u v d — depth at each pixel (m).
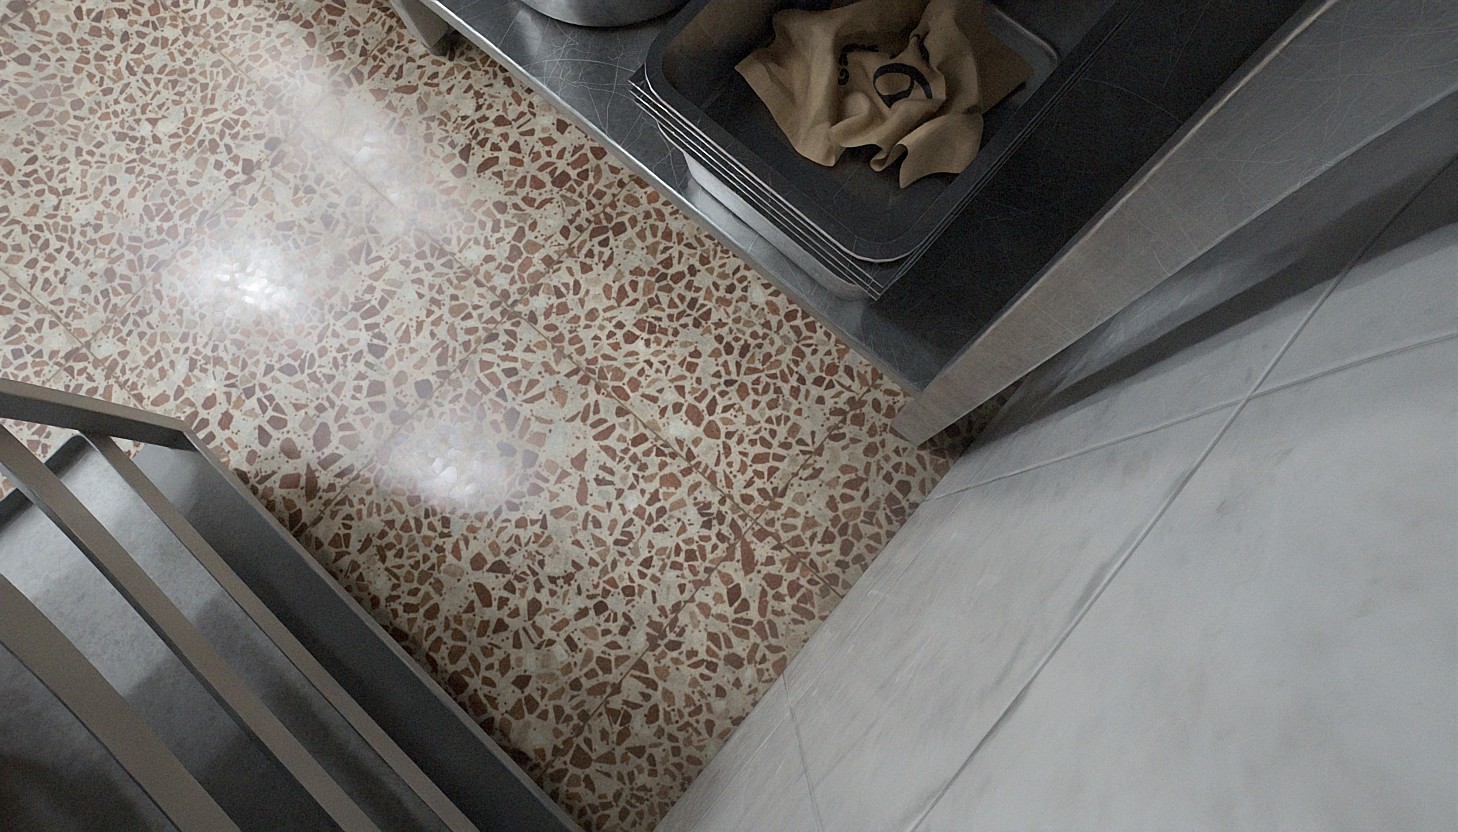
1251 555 0.211
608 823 0.823
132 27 1.045
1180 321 0.467
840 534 0.864
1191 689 0.191
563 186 0.963
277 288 0.961
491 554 0.883
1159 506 0.293
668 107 0.585
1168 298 0.544
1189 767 0.171
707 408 0.900
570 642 0.860
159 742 0.458
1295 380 0.267
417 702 0.736
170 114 1.018
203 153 1.003
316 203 0.979
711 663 0.847
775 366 0.904
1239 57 0.727
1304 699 0.156
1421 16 0.196
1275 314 0.332
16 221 1.000
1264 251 0.416
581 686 0.851
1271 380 0.285
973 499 0.622
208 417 0.935
